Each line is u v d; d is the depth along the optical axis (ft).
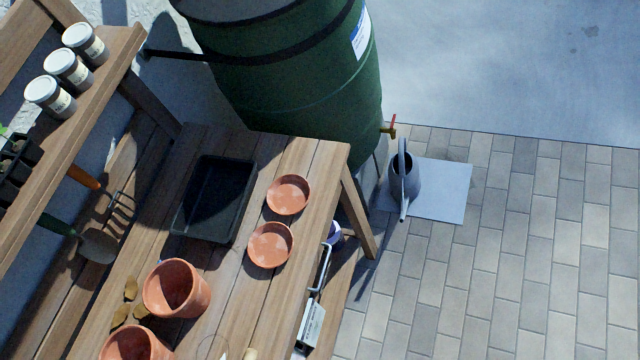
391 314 6.233
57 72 3.046
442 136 7.355
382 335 6.133
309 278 3.702
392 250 6.655
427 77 7.985
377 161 6.843
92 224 3.887
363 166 6.072
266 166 4.292
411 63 8.218
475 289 6.127
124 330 3.425
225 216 4.123
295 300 3.609
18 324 3.446
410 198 6.803
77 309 3.886
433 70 8.026
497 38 8.019
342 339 6.232
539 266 6.074
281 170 4.230
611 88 7.047
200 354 3.588
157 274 3.622
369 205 6.800
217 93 5.577
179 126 4.742
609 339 5.506
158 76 4.561
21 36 3.077
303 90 4.222
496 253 6.284
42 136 3.129
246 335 3.571
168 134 4.609
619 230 6.054
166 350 3.503
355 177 5.883
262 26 3.586
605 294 5.739
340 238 5.600
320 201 3.976
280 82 4.107
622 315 5.591
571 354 5.523
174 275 3.741
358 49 4.313
